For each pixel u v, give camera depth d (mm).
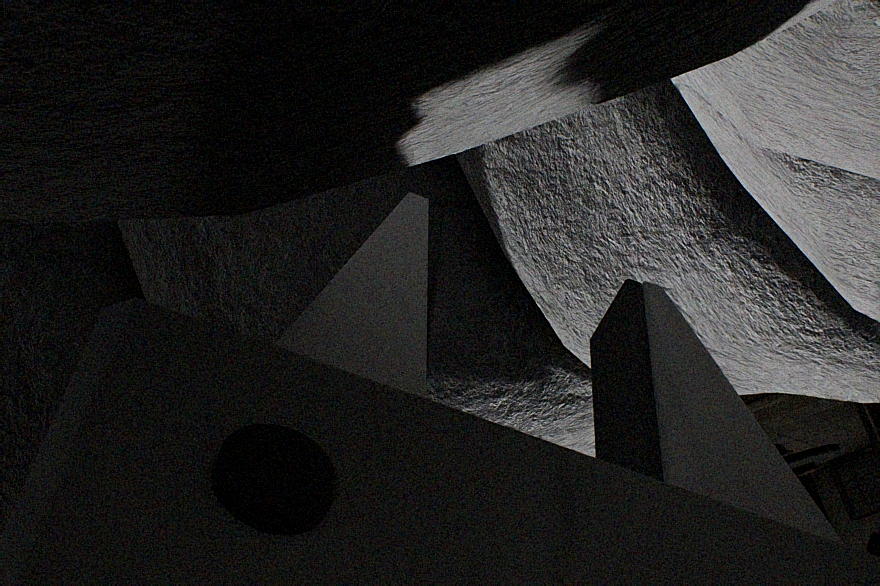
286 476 67
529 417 306
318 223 306
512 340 301
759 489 119
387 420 76
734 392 134
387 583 67
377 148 96
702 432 124
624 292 148
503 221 292
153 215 99
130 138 81
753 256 245
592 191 273
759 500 117
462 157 299
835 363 247
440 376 302
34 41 69
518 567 71
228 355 75
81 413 68
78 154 83
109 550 62
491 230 307
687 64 113
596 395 145
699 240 253
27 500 63
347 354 110
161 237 321
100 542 62
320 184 100
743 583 77
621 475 80
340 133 89
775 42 138
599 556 74
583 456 80
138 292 339
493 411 305
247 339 77
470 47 81
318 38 72
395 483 72
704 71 169
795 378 262
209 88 75
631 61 102
